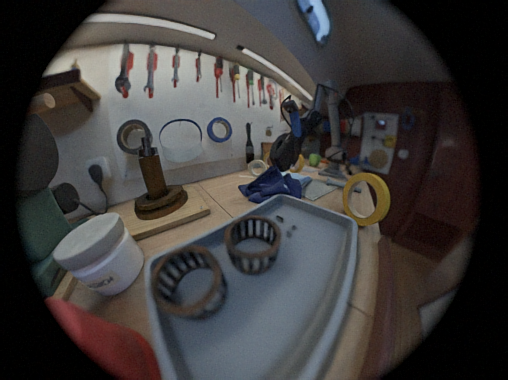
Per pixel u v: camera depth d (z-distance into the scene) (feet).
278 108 2.131
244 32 0.623
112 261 0.184
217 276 0.233
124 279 0.203
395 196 2.265
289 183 0.959
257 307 0.233
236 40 0.746
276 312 0.212
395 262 1.518
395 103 1.442
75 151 0.382
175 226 0.618
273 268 0.369
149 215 0.576
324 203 0.826
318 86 1.012
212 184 1.379
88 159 0.518
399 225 2.131
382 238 0.316
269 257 0.330
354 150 3.351
